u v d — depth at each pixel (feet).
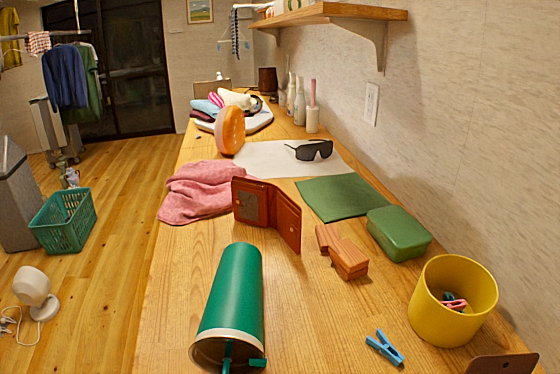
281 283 1.590
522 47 0.997
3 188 4.676
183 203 2.245
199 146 3.487
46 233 5.132
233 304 1.131
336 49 3.252
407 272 1.609
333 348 1.209
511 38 1.047
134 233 6.304
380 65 2.313
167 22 10.076
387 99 2.340
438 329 1.103
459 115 1.536
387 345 1.157
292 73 4.287
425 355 1.115
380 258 1.735
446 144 1.691
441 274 1.400
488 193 1.368
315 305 1.444
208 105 4.041
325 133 3.812
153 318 1.350
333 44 3.316
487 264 1.380
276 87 5.943
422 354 1.123
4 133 10.462
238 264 1.382
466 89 1.442
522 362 0.834
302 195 2.403
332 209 2.215
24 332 3.564
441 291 1.426
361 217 2.134
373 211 1.937
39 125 8.527
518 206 1.160
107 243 5.943
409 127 2.082
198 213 2.134
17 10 8.243
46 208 5.773
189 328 1.311
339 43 3.139
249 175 2.742
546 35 0.842
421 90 1.868
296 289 1.548
